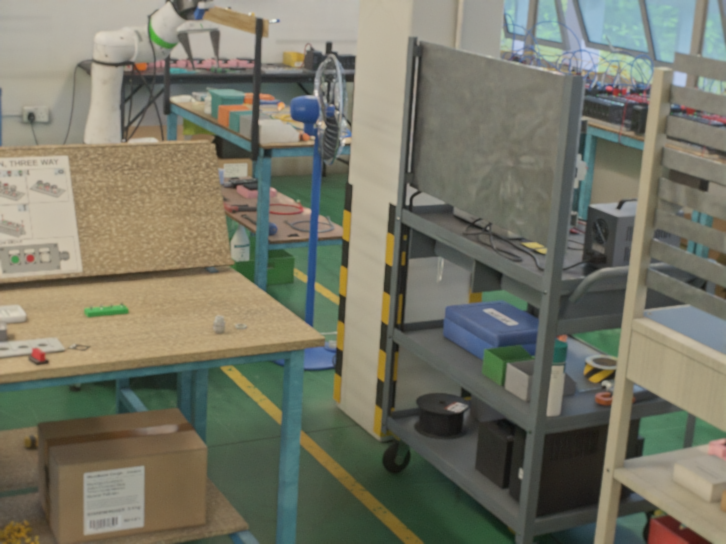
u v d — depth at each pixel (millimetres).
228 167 7566
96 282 3079
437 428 3857
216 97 5455
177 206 3208
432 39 3847
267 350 2729
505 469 3519
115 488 3074
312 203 4776
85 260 3072
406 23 3810
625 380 3044
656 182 2915
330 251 6495
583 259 3347
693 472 2999
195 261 3198
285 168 8236
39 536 3097
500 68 3279
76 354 2591
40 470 3230
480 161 3399
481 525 3670
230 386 4604
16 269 2992
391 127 3944
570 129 2990
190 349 2662
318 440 4186
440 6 3828
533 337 3665
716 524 2848
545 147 3127
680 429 4465
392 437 4198
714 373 2763
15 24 7181
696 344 2842
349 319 4316
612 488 3126
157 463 3104
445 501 3807
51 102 7402
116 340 2688
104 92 4173
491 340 3628
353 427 4309
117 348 2641
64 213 3073
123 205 3145
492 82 3317
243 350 2702
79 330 2734
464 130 3460
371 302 4159
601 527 3167
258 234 5071
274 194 5853
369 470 3986
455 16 3862
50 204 3063
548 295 3105
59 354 2585
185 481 3151
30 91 7327
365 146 4112
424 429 3885
